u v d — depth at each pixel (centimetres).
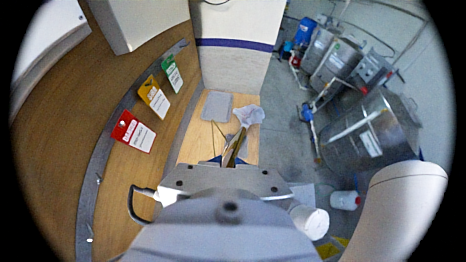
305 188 58.5
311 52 165.1
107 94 13.2
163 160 36.3
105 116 13.4
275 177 9.7
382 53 53.2
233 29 41.2
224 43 48.2
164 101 30.9
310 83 173.5
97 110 11.4
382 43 47.9
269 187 8.1
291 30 261.2
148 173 27.4
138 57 18.8
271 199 6.8
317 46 146.3
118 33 9.1
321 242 44.1
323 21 138.2
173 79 33.5
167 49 28.6
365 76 68.1
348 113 80.4
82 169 7.6
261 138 151.1
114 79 14.1
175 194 6.6
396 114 26.9
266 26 37.5
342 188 104.8
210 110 66.2
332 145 92.7
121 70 15.3
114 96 15.0
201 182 8.2
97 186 9.8
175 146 47.7
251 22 37.1
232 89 77.7
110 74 12.9
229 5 31.4
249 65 58.1
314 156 136.3
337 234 66.4
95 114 11.1
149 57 22.4
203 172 9.8
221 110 66.5
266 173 10.3
